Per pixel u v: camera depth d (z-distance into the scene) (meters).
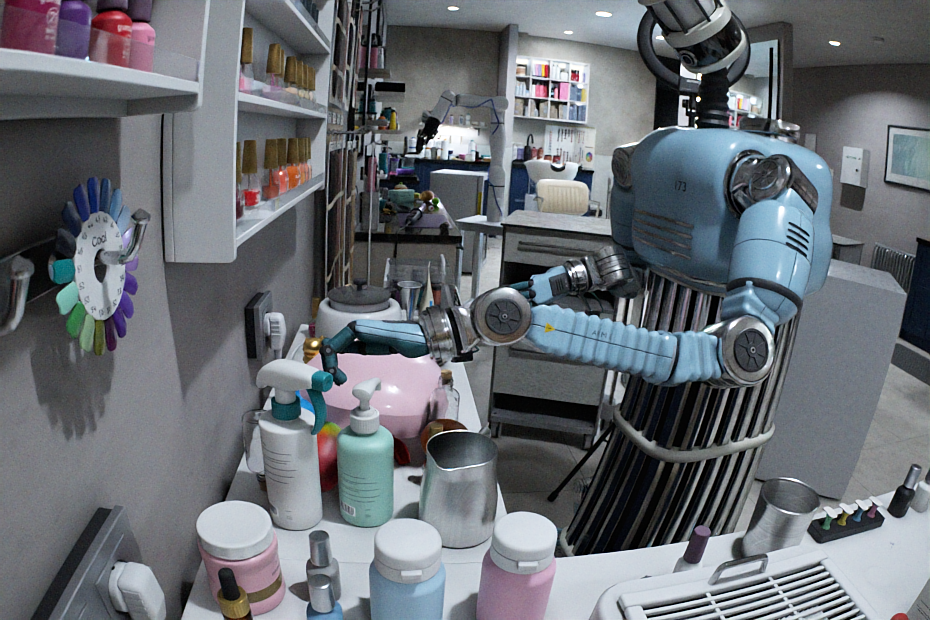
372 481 0.558
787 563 0.398
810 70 5.253
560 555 1.270
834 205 5.121
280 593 0.448
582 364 2.048
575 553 1.153
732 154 0.796
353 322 0.628
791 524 0.465
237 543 0.408
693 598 0.382
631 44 6.273
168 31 0.321
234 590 0.360
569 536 1.200
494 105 3.096
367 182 2.060
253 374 0.820
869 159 4.472
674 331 0.986
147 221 0.289
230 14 0.403
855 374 1.609
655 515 1.025
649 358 0.643
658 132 0.973
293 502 0.544
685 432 0.978
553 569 0.420
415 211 2.355
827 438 1.703
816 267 0.894
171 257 0.460
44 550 0.239
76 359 0.306
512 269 2.269
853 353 1.605
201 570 0.473
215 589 0.424
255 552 0.416
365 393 0.546
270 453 0.529
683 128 0.924
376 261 2.109
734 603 0.365
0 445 0.213
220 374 0.647
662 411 1.012
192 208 0.449
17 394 0.235
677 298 0.997
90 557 0.264
